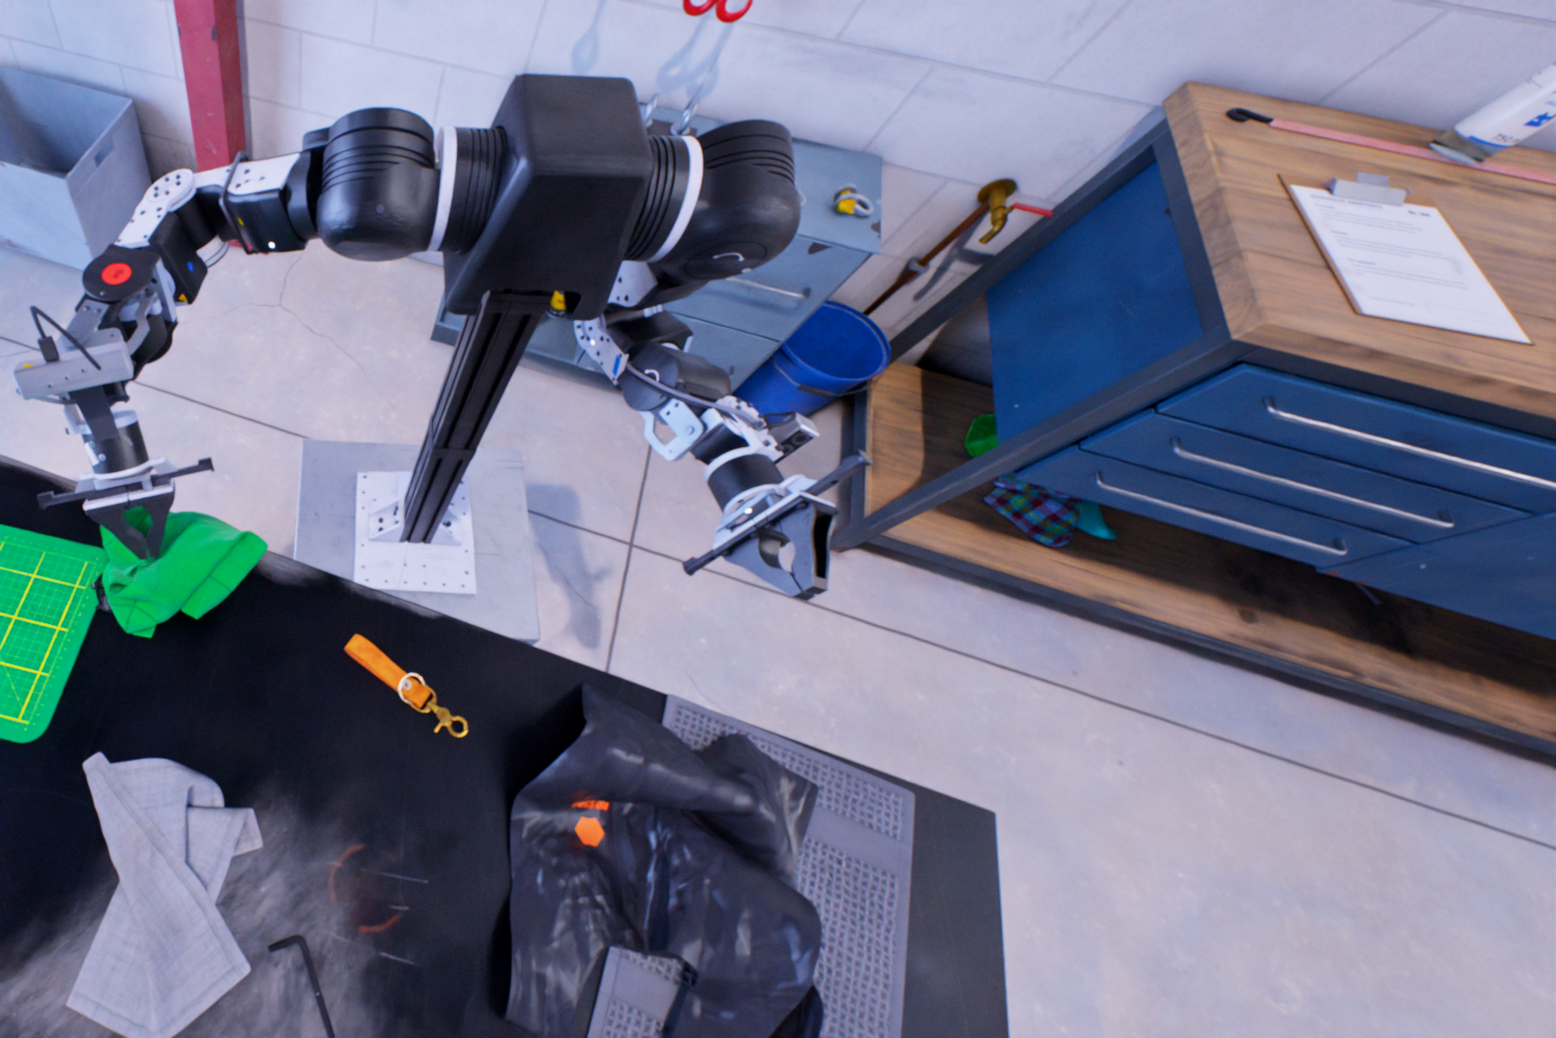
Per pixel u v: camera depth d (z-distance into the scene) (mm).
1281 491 1118
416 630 667
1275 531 1186
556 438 1847
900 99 1346
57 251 2082
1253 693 1547
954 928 556
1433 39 1041
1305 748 1493
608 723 557
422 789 601
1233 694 1546
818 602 1638
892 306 1713
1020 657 1581
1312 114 1119
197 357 1964
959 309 1585
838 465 1815
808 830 586
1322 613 1487
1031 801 1440
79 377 504
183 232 621
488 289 578
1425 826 1423
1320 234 985
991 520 1585
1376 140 1086
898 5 1229
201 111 1782
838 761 612
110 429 575
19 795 597
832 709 1523
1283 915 1348
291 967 541
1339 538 1153
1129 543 1561
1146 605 1493
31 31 1942
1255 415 1029
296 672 648
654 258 557
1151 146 1213
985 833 589
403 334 2009
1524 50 1019
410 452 1265
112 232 2101
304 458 1258
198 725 625
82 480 617
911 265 1583
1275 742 1498
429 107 1708
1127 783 1457
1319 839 1411
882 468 1647
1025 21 1187
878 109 1373
